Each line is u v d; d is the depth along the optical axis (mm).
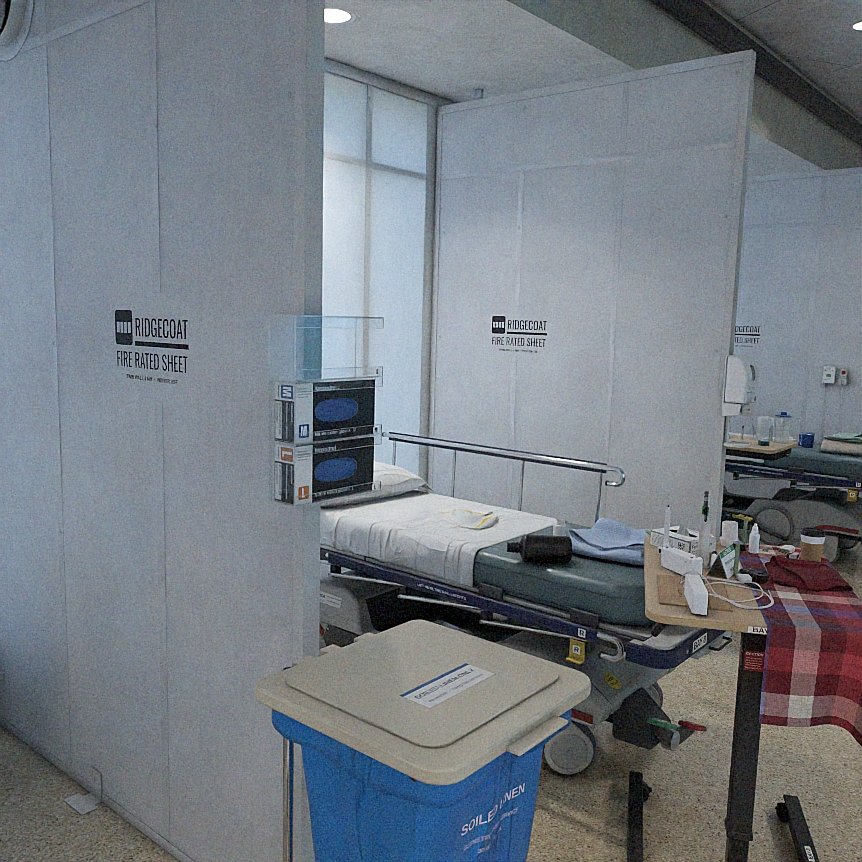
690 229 3845
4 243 2776
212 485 2126
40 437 2724
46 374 2659
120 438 2399
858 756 3064
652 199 3950
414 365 4820
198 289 2092
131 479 2379
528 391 4495
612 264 4112
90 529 2561
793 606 2026
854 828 2622
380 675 1541
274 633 2012
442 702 1440
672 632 2580
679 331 3922
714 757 3030
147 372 2276
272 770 2065
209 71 1988
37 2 2490
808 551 2341
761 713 1904
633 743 2813
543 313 4392
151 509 2323
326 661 1597
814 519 5498
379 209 4466
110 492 2463
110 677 2560
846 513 5390
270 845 2097
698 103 3771
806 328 6502
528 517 3481
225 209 1994
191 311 2119
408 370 4786
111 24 2242
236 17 1906
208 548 2162
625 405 4133
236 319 2004
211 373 2088
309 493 1806
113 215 2321
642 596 2603
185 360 2153
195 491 2177
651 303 3999
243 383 2008
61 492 2659
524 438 4538
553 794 2766
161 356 2224
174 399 2203
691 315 3877
